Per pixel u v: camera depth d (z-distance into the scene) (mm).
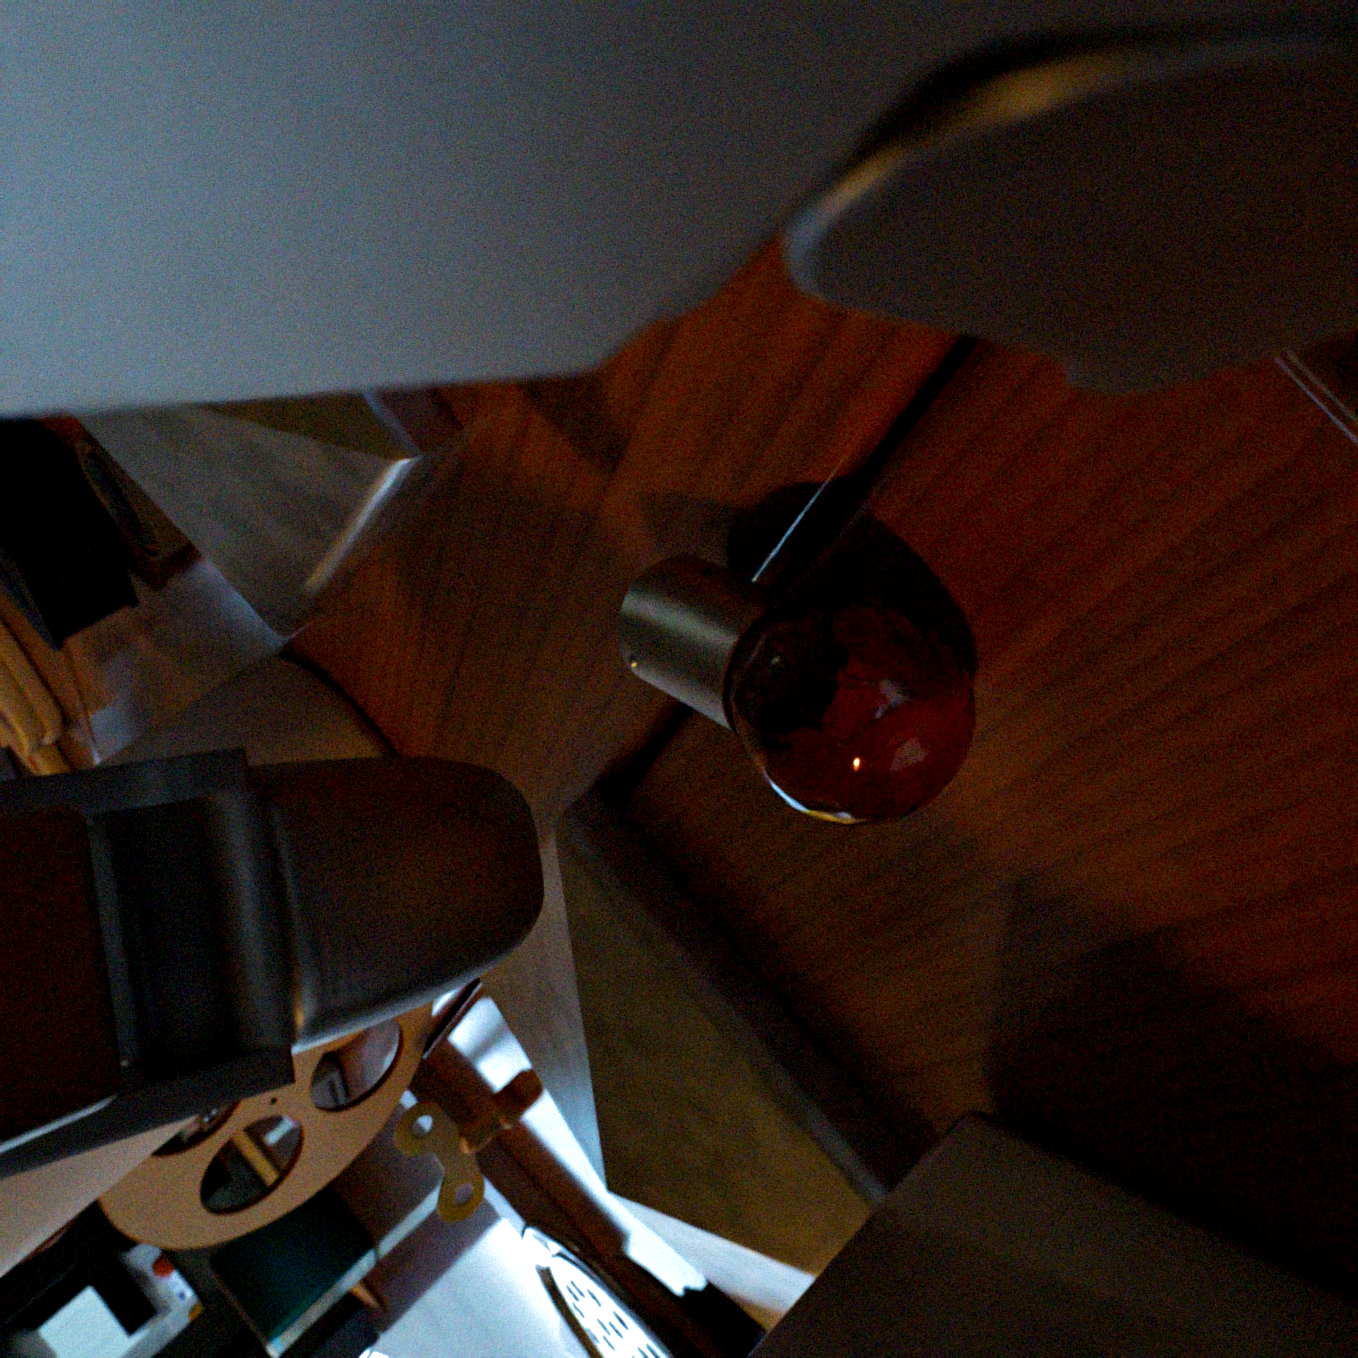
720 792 204
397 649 271
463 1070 452
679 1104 241
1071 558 126
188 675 417
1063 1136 188
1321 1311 156
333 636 296
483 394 188
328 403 196
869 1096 227
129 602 391
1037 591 131
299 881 113
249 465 220
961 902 173
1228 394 105
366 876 117
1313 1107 146
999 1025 183
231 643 360
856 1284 181
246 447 215
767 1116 229
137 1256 18761
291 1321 992
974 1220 182
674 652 154
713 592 154
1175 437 110
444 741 282
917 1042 203
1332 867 125
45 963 92
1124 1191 177
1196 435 109
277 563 251
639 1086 245
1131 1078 168
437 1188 643
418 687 275
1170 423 110
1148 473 114
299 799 115
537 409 180
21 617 571
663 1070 240
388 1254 996
